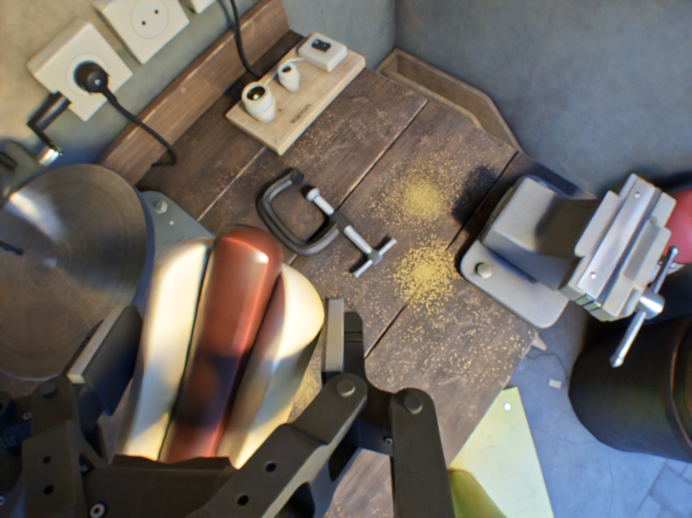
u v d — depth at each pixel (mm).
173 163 557
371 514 401
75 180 288
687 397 660
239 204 535
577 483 1102
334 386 109
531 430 1167
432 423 98
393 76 965
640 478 1083
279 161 551
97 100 431
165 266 118
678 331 765
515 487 1109
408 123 552
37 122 354
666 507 1048
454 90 965
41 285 262
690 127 634
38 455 84
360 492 409
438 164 525
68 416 100
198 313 127
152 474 88
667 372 736
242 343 128
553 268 396
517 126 951
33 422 98
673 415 706
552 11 644
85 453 96
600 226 349
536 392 1201
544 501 1087
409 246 493
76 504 75
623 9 557
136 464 91
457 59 898
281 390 132
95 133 487
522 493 1102
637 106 680
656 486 1071
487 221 452
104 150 513
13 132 397
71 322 251
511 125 963
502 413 1181
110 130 503
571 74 726
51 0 352
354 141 549
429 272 479
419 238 495
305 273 495
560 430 1157
